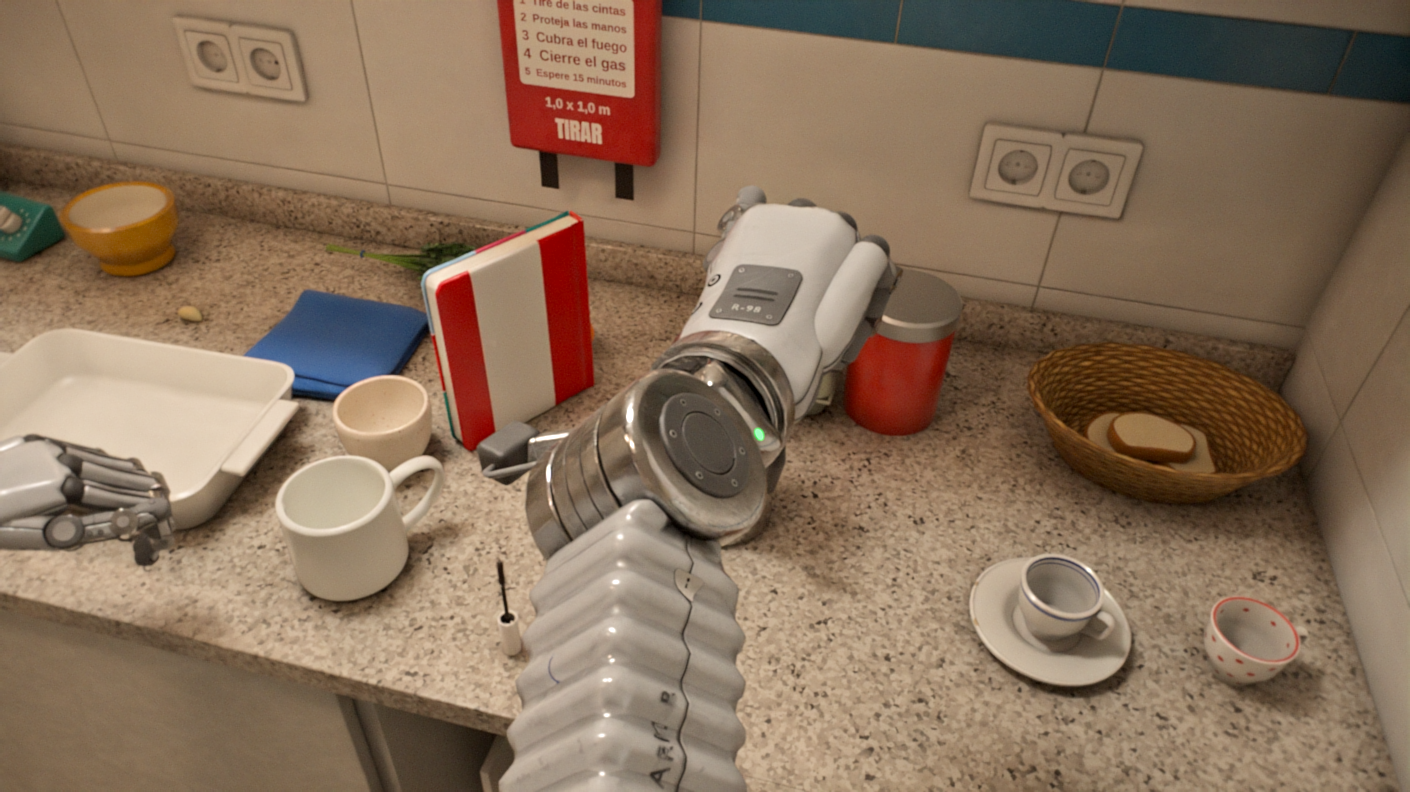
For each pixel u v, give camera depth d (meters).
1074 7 0.928
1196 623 0.859
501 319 0.931
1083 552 0.918
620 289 1.226
